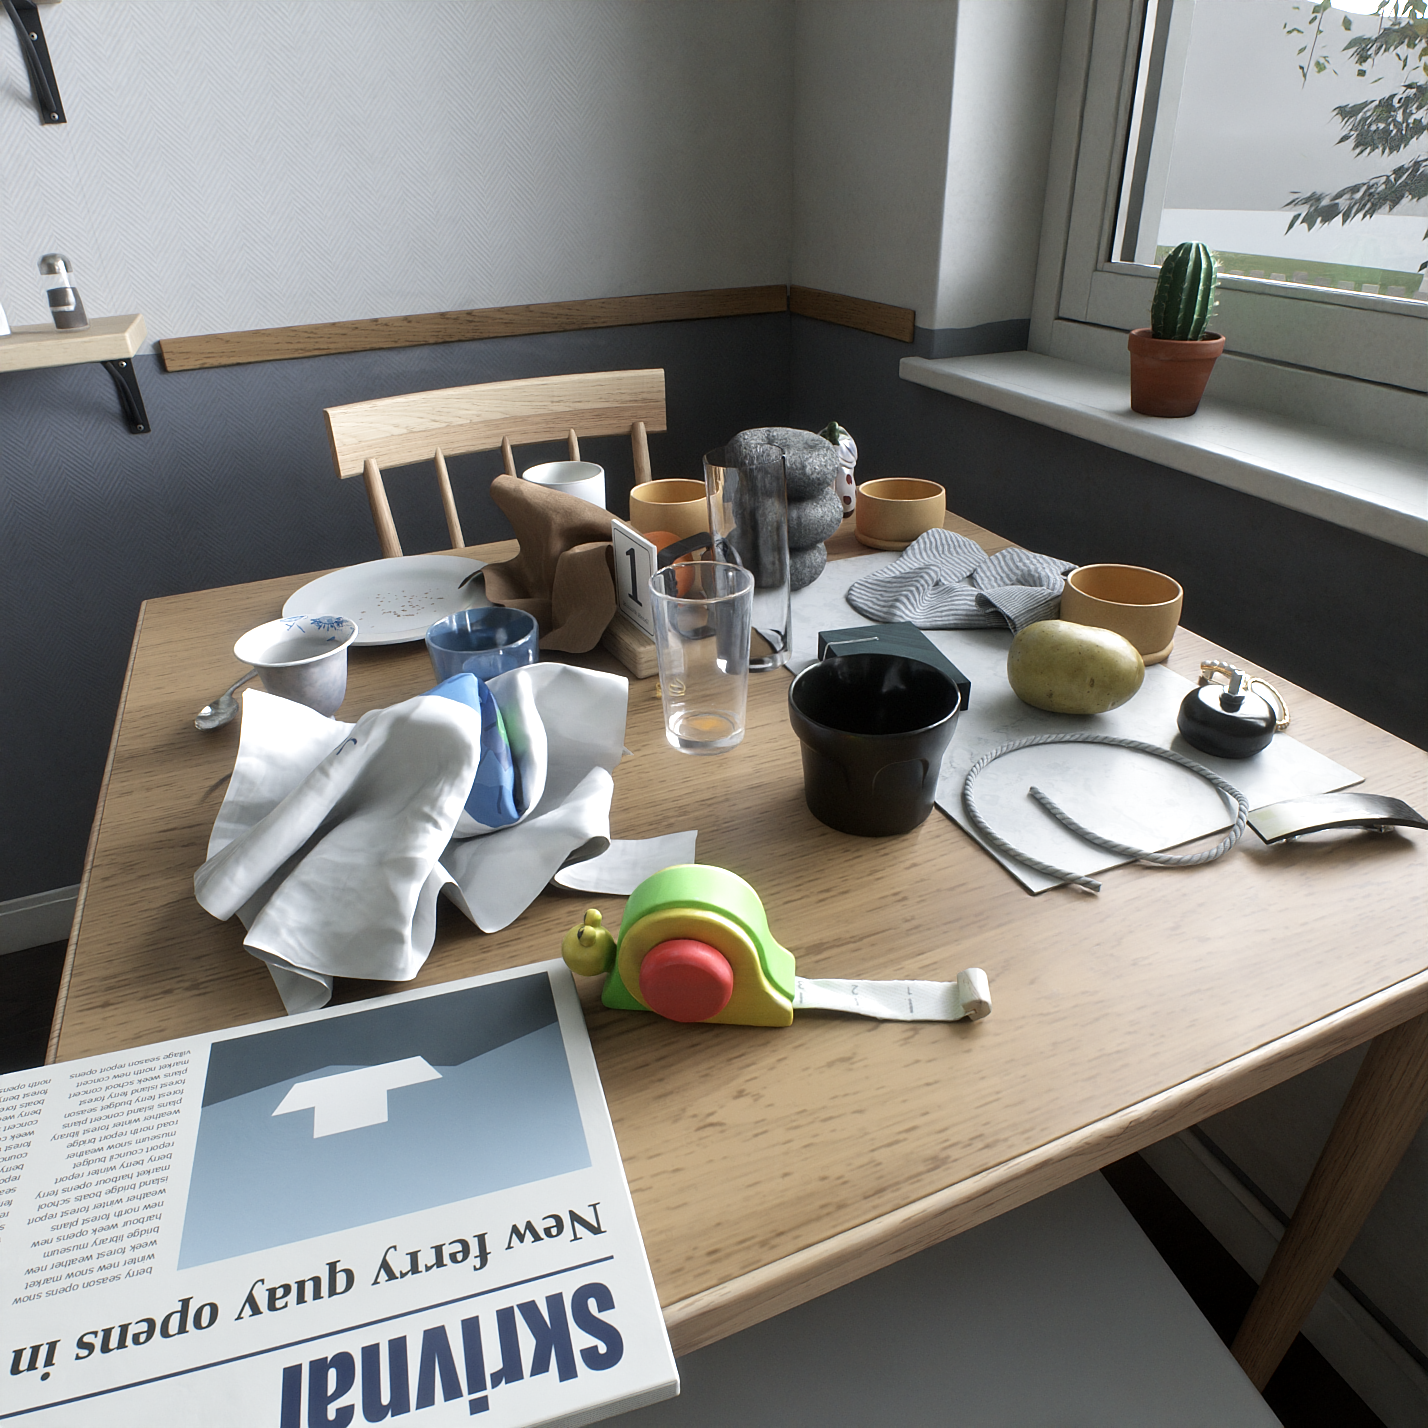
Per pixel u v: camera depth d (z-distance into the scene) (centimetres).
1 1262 33.6
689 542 77.3
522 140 132.7
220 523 140.4
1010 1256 63.3
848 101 131.0
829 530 83.8
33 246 117.2
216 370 131.3
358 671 75.7
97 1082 40.6
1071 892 51.3
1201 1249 109.1
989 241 122.6
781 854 54.8
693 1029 44.0
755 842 55.8
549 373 148.7
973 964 47.0
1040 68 114.7
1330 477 80.0
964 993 43.9
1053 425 104.9
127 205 119.0
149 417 130.7
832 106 134.8
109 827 58.5
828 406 154.3
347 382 138.4
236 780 54.0
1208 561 93.6
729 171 144.9
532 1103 39.4
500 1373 30.4
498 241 137.4
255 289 128.7
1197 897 50.6
